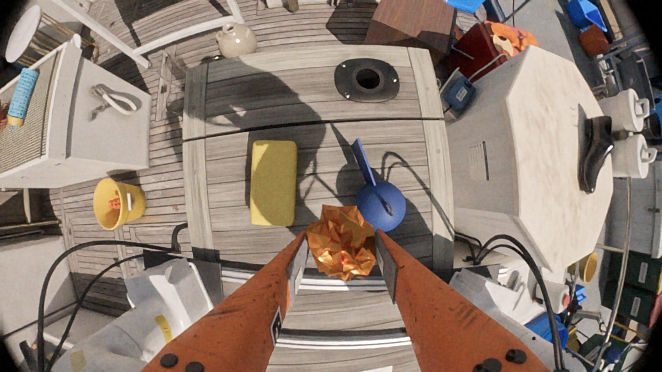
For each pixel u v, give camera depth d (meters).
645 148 0.367
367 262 0.144
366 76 0.405
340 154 0.383
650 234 0.869
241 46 0.965
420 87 0.388
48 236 1.020
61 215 1.108
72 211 1.116
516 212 0.460
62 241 1.092
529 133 0.445
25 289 0.667
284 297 0.087
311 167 0.381
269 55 0.375
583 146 0.461
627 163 0.411
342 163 0.383
